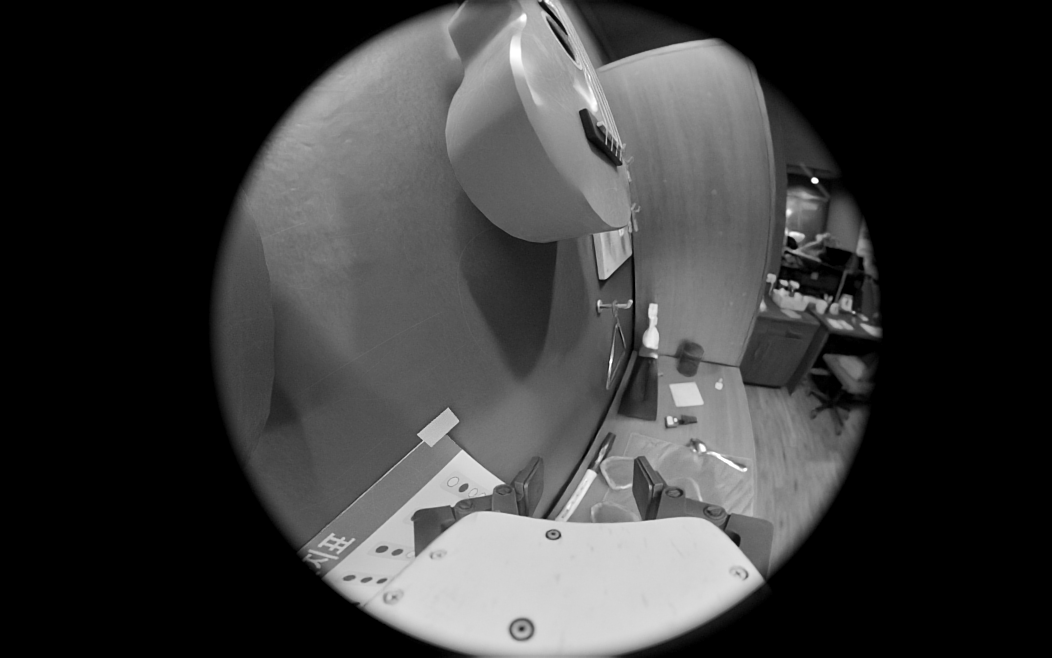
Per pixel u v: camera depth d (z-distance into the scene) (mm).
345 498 50
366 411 75
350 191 52
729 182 269
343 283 62
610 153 90
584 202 72
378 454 77
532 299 192
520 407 196
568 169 58
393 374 90
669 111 244
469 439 141
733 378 444
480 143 54
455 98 50
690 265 462
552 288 219
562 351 257
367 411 75
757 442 665
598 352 389
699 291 480
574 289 264
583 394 351
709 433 340
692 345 575
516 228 99
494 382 162
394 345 90
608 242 326
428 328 108
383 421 83
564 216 82
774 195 201
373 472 72
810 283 666
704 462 284
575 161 61
